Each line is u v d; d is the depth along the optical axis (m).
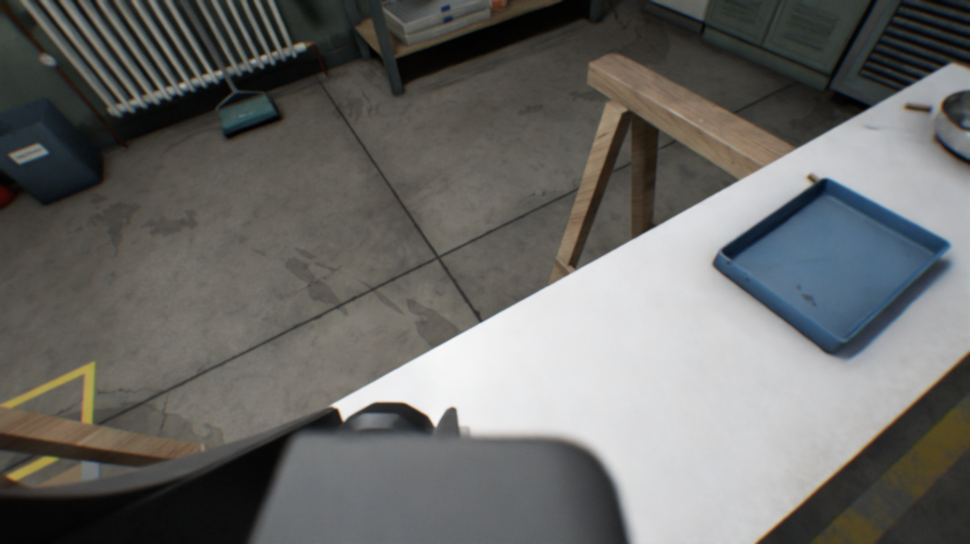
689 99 0.709
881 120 0.599
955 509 0.891
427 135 1.964
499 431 0.380
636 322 0.435
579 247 1.033
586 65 2.228
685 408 0.377
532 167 1.747
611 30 2.456
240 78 2.298
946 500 0.903
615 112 0.791
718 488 0.335
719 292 0.448
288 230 1.652
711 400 0.379
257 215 1.727
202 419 1.195
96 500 0.057
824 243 0.469
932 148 0.553
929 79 0.650
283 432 0.104
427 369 0.425
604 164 0.858
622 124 0.802
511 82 2.191
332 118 2.141
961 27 1.364
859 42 1.637
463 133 1.946
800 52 1.878
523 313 0.455
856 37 1.714
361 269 1.490
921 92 0.631
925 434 0.989
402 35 2.122
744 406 0.373
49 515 0.051
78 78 1.953
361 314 1.369
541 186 1.669
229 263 1.571
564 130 1.886
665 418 0.373
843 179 0.533
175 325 1.414
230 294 1.476
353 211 1.684
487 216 1.593
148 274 1.577
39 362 1.372
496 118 1.996
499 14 2.265
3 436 0.571
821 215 0.495
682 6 2.311
